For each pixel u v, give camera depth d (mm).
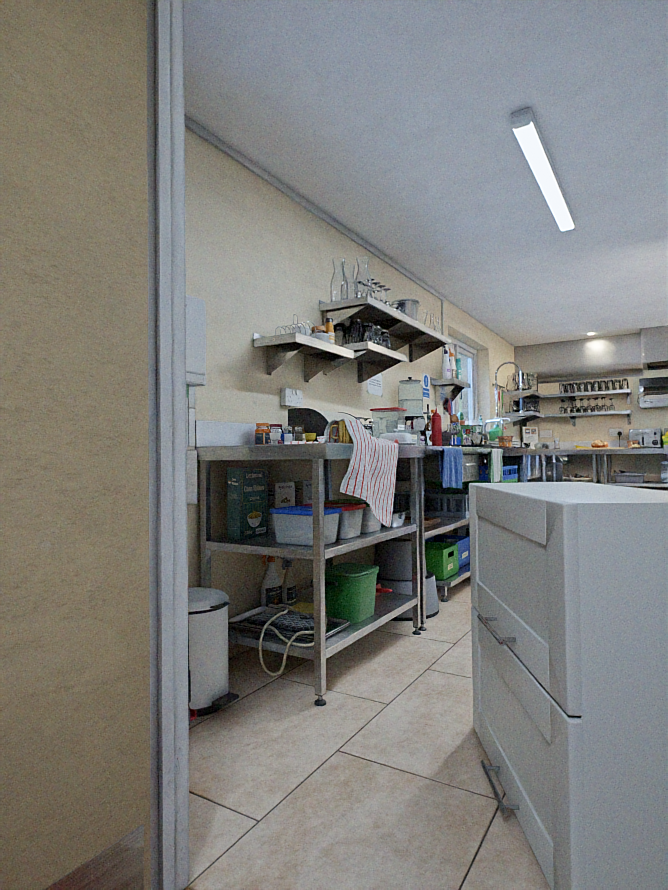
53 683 833
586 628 984
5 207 792
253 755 1584
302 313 2895
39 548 821
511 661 1315
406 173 2668
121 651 930
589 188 2843
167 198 1084
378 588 2574
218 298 2349
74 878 852
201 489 2194
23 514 803
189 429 2180
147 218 995
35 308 824
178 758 1090
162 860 1037
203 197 2286
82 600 875
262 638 2056
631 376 6526
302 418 2596
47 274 841
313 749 1612
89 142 904
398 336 3733
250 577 2486
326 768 1512
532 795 1196
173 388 1101
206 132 2288
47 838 820
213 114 2192
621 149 2482
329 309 3012
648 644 981
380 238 3460
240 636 2083
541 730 1116
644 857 972
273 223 2696
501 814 1309
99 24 925
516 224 3276
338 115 2208
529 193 2889
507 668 1348
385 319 3348
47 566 830
